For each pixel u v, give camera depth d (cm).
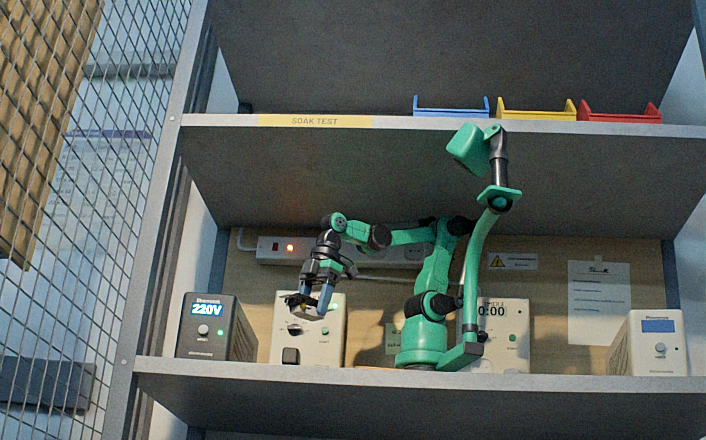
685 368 130.3
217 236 194.4
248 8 177.0
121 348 132.4
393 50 187.9
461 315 174.1
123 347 132.5
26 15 123.1
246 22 181.5
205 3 167.4
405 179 166.9
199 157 163.9
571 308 178.2
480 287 182.2
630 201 169.0
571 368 171.9
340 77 199.1
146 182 208.3
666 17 169.1
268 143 157.2
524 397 128.7
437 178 165.6
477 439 164.2
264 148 159.0
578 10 170.0
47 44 128.5
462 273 163.1
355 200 177.0
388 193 173.0
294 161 163.0
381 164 161.9
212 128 153.3
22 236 125.5
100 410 180.2
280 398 139.8
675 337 132.9
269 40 187.2
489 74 193.8
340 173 166.4
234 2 175.3
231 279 187.1
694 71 214.1
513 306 174.3
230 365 130.2
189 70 159.0
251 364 130.1
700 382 123.4
